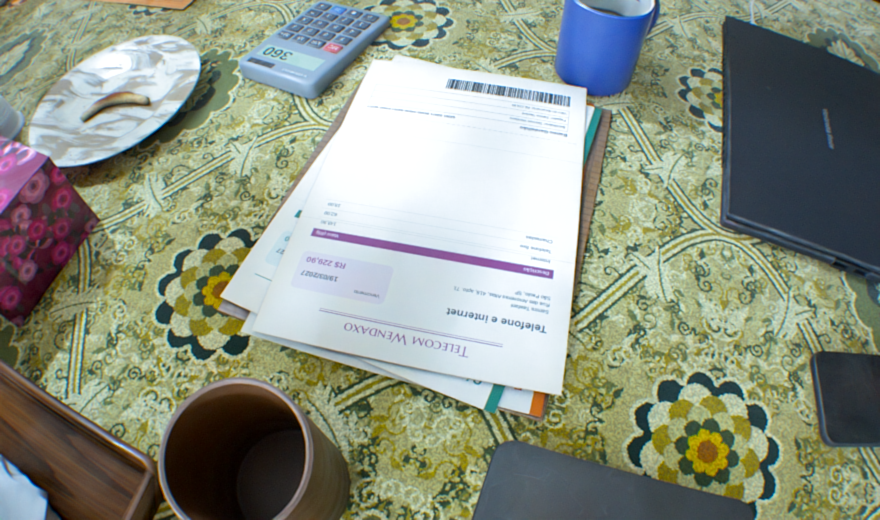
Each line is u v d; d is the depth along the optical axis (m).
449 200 0.399
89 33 0.580
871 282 0.364
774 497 0.282
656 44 0.527
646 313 0.356
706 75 0.500
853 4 0.612
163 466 0.209
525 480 0.291
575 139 0.433
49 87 0.522
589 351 0.343
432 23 0.545
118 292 0.371
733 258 0.379
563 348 0.333
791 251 0.382
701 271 0.374
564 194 0.401
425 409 0.324
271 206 0.412
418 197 0.401
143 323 0.357
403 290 0.358
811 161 0.408
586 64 0.447
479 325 0.343
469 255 0.373
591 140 0.435
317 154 0.436
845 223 0.371
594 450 0.307
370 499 0.294
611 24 0.403
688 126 0.457
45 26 0.606
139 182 0.432
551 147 0.428
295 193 0.410
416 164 0.419
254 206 0.413
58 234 0.369
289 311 0.351
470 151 0.427
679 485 0.285
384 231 0.386
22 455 0.294
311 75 0.470
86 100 0.491
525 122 0.444
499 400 0.318
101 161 0.449
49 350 0.344
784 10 0.587
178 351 0.346
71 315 0.361
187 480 0.229
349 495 0.296
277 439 0.309
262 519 0.282
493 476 0.293
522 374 0.324
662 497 0.282
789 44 0.508
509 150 0.427
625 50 0.426
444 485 0.299
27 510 0.243
